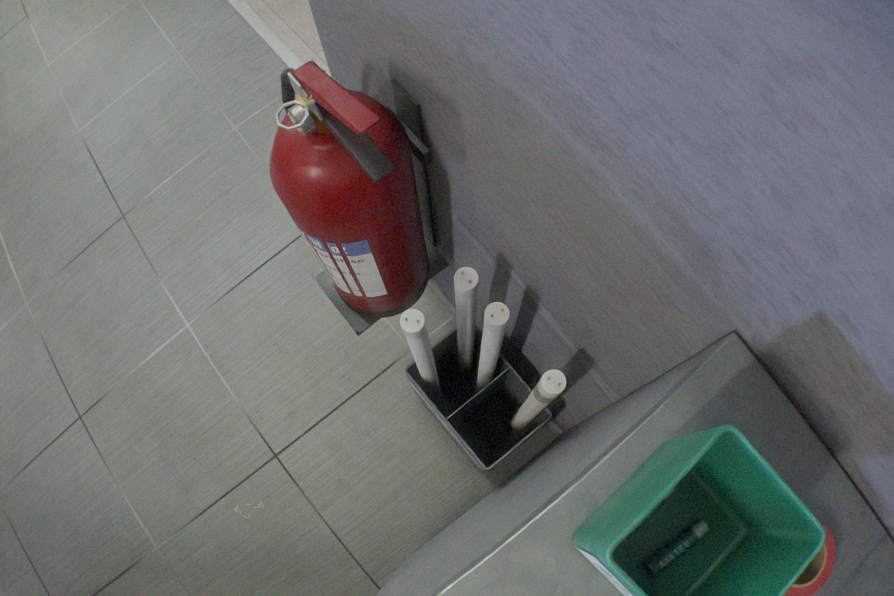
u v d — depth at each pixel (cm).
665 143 33.5
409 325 67.4
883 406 28.9
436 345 96.8
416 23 50.2
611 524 29.5
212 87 148.9
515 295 81.7
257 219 137.1
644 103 32.6
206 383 126.4
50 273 135.5
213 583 113.8
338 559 115.2
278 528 117.3
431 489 118.9
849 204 23.6
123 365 128.1
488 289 91.9
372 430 122.7
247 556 115.6
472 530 61.1
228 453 122.0
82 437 123.4
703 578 34.0
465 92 52.1
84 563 114.7
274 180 63.3
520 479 80.5
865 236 23.7
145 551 115.8
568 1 31.7
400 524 117.1
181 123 146.0
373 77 70.1
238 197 138.9
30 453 122.3
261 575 114.4
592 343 67.9
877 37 16.9
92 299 133.0
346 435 122.6
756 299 35.2
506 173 56.9
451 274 106.7
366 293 86.4
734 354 38.6
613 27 30.2
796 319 32.6
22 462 121.6
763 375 38.1
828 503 35.2
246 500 119.0
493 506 71.4
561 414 106.2
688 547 33.9
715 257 36.5
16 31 163.2
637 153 36.7
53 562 114.5
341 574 114.3
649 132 34.1
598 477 36.7
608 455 37.1
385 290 86.3
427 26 48.9
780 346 35.8
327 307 130.5
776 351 36.5
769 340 36.5
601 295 56.8
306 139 59.2
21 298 133.9
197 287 132.8
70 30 160.2
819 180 24.5
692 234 37.2
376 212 64.2
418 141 69.9
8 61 159.0
